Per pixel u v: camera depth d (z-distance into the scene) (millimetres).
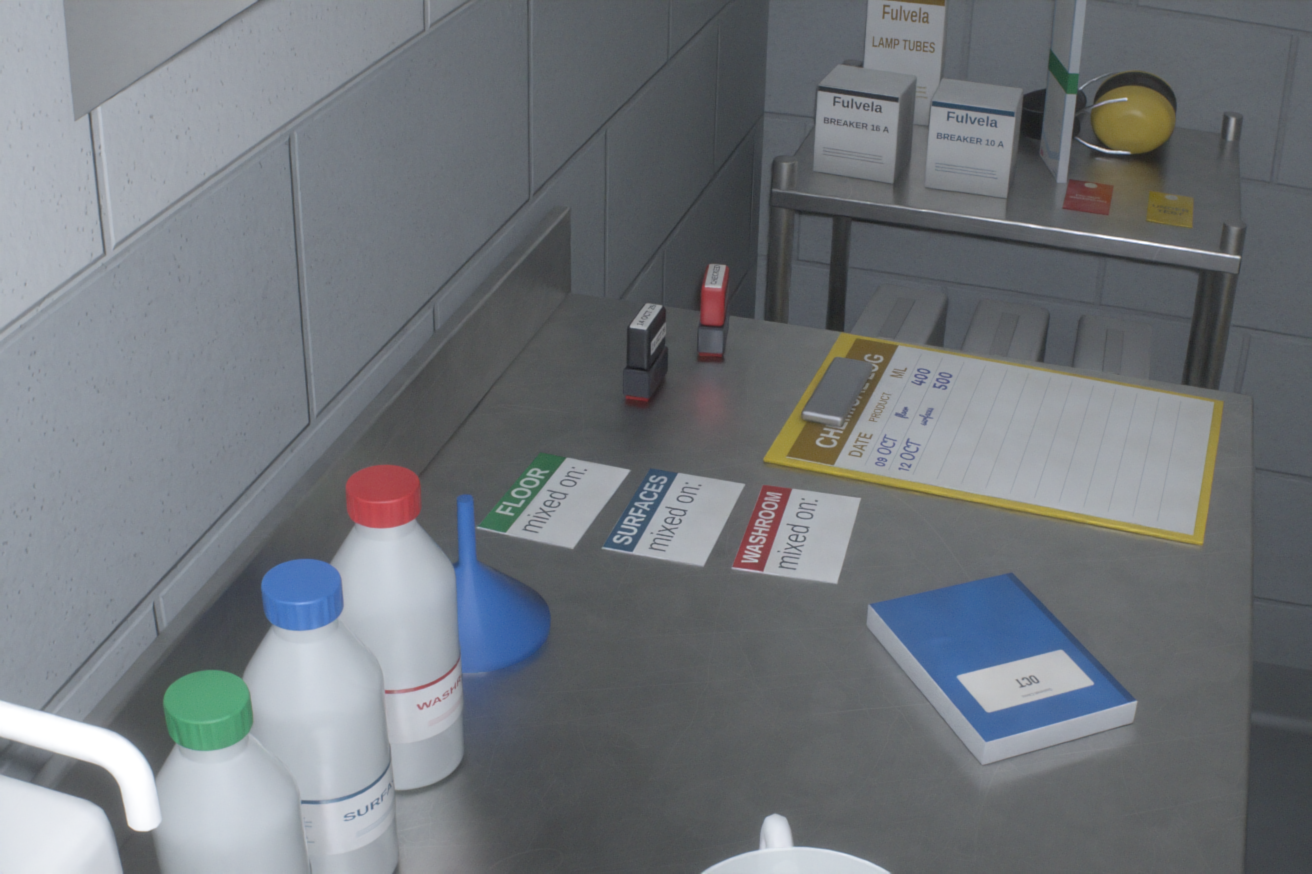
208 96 924
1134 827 956
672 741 1018
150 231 891
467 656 1068
